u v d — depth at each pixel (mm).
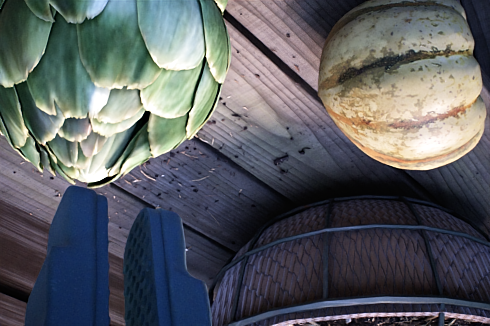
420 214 488
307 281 445
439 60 322
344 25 348
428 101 324
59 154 237
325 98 363
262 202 563
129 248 188
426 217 486
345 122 357
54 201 566
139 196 557
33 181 541
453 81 321
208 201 563
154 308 156
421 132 333
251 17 394
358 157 509
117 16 232
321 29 401
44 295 144
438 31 323
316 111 464
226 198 559
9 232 627
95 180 247
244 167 521
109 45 228
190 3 252
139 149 248
